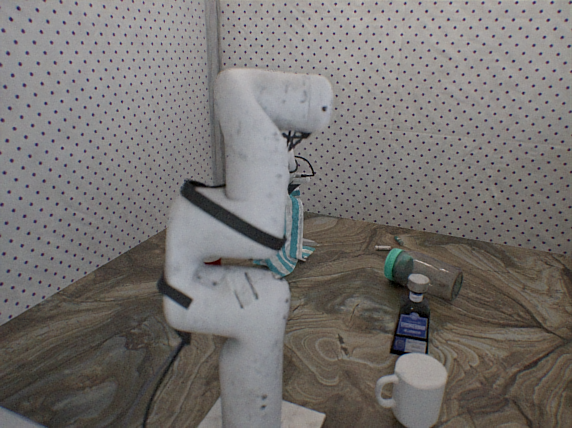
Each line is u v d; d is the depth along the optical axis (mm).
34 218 998
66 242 1095
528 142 1290
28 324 965
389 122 1425
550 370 865
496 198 1380
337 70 1431
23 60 912
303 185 1627
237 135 541
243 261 1269
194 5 1434
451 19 1255
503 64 1245
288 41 1459
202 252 564
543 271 1253
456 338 955
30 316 993
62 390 786
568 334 976
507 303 1091
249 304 540
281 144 553
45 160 1001
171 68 1375
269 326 544
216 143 1673
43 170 1000
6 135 904
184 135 1499
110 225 1232
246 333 550
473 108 1315
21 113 927
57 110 1010
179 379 819
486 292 1138
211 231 542
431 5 1262
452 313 1044
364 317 1021
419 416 695
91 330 951
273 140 543
